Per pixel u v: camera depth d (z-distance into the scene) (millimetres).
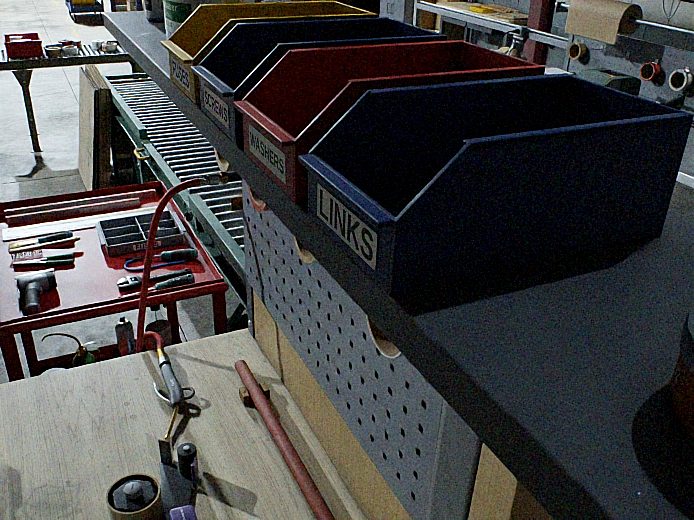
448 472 682
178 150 3153
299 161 387
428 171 435
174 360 1420
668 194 391
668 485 227
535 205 346
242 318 2496
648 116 363
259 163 482
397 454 880
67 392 1316
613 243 389
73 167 4875
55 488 1101
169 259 1925
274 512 1075
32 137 5101
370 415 939
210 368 1400
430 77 432
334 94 520
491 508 722
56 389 1323
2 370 2781
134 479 1066
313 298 1064
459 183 318
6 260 1901
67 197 2255
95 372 1374
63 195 2246
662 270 365
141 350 1466
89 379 1354
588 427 252
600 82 3184
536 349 295
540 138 328
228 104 527
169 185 2985
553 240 364
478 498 743
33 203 2214
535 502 647
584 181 355
